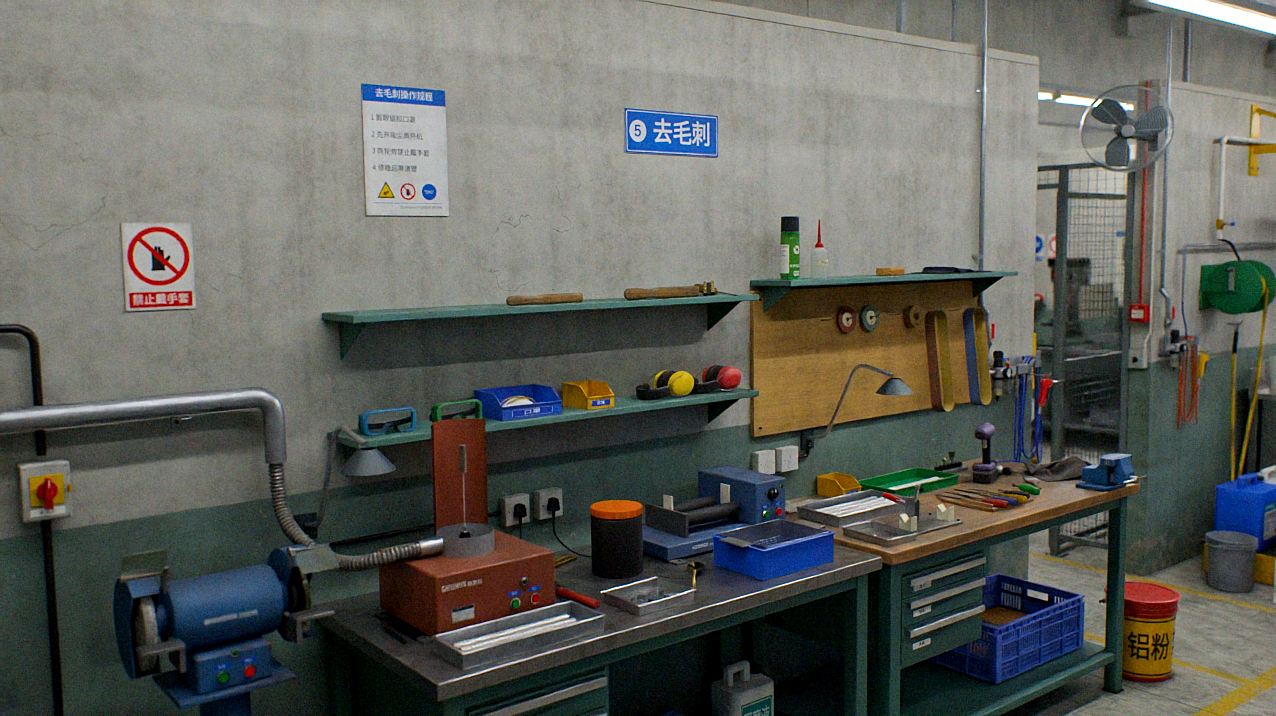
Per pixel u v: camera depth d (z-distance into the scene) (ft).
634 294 10.922
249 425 9.147
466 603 8.671
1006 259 15.804
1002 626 13.114
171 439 8.765
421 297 10.052
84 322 8.313
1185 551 19.939
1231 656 15.356
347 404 9.674
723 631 12.464
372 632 8.868
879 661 11.298
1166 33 45.423
